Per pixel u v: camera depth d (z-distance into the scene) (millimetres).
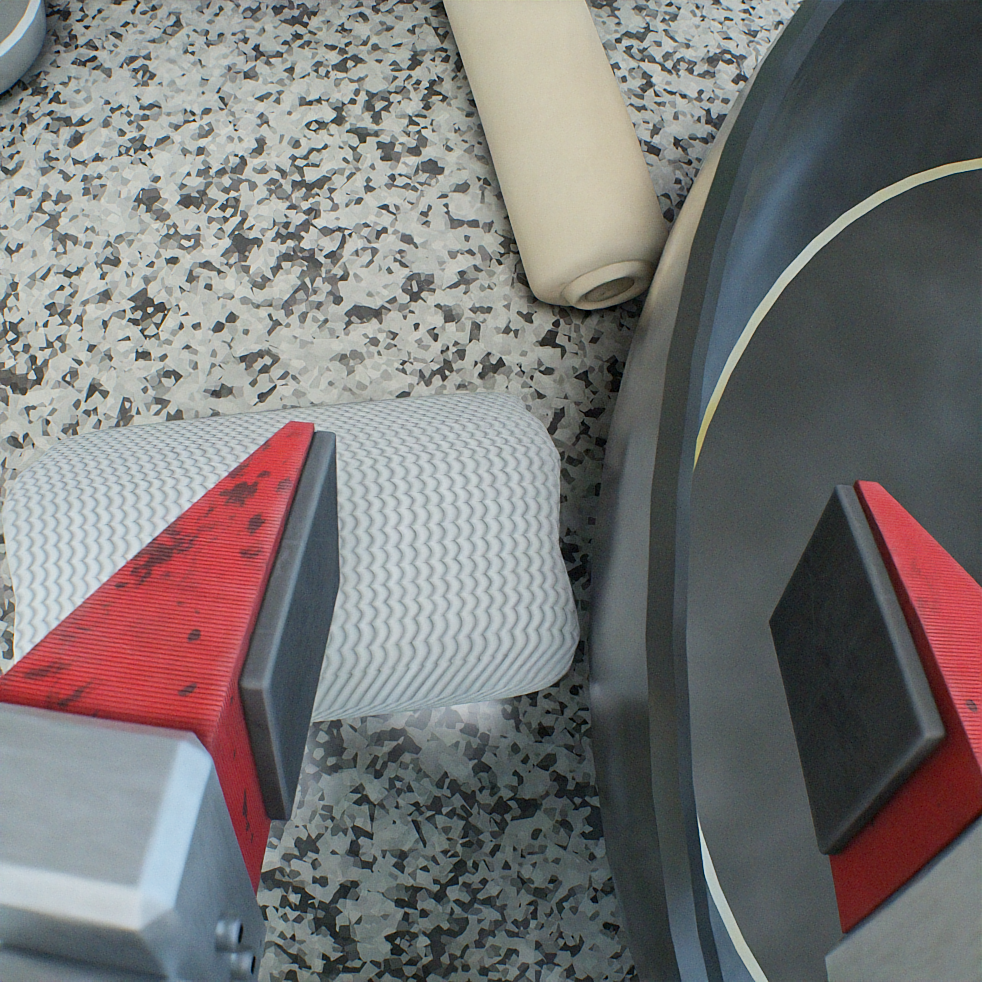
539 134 167
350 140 195
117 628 55
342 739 169
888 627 64
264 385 181
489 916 165
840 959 64
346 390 183
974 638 62
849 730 68
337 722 170
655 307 110
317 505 69
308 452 73
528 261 175
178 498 121
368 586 122
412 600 122
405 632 123
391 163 195
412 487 125
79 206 185
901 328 194
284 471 69
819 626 77
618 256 165
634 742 93
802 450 185
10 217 183
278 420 138
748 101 105
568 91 167
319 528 71
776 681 174
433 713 172
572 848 170
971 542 185
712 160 107
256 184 190
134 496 121
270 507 66
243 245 187
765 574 178
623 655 97
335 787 167
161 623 55
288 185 191
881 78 169
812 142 170
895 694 62
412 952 162
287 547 64
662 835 86
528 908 166
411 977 161
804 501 182
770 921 164
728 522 180
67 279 181
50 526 118
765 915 164
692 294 98
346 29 201
